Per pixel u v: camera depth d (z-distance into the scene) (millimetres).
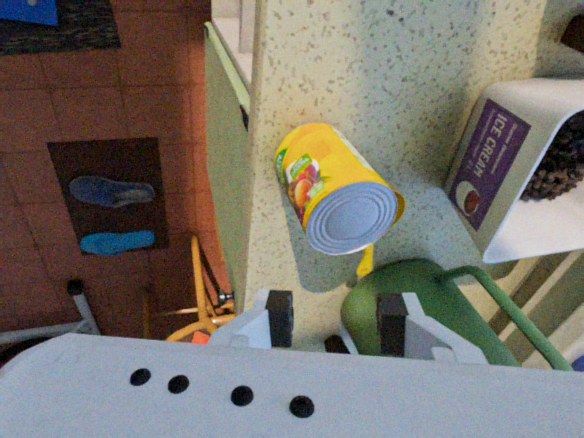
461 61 325
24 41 916
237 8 861
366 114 342
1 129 1046
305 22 282
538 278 555
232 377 95
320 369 94
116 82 1022
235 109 515
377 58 310
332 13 281
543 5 306
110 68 996
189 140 1171
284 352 102
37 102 1018
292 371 94
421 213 440
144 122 1108
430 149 381
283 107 323
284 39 287
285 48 291
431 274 470
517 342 580
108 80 1015
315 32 288
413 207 431
